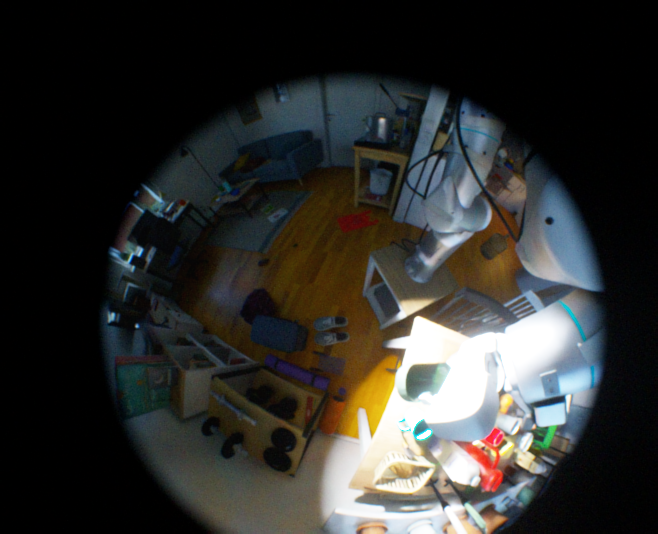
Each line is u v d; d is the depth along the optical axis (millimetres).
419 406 418
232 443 395
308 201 1490
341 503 382
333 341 1115
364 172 1646
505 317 427
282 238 1376
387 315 1023
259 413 516
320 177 1618
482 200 200
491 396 95
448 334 458
